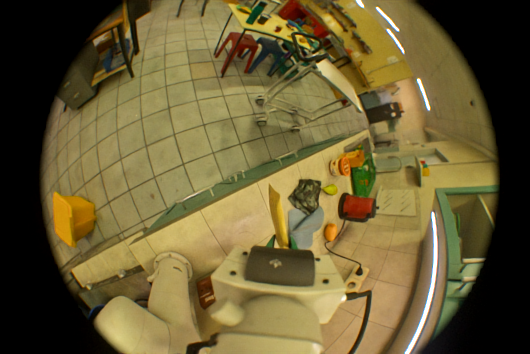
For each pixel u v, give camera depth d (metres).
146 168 0.782
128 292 0.148
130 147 0.678
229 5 0.395
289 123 1.659
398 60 1.010
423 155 1.171
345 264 0.521
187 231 0.298
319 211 0.546
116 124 0.552
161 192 0.858
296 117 1.742
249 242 0.399
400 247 0.392
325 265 0.109
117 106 0.520
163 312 0.086
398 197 0.725
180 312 0.105
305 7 1.301
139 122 0.711
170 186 0.907
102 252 0.156
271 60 1.554
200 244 0.314
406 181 0.836
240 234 0.384
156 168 0.837
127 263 0.233
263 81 1.456
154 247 0.235
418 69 1.091
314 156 0.592
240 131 1.281
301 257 0.099
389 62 1.225
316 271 0.101
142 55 0.525
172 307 0.105
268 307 0.055
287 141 1.621
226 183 0.818
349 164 0.624
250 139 1.342
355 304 0.285
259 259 0.098
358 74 2.026
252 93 1.364
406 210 0.561
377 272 0.366
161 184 0.861
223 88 1.167
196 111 1.027
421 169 0.598
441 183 0.449
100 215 0.439
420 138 2.803
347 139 0.837
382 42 1.000
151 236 0.236
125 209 0.636
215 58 1.078
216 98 1.131
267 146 1.455
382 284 0.294
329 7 1.085
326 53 0.460
